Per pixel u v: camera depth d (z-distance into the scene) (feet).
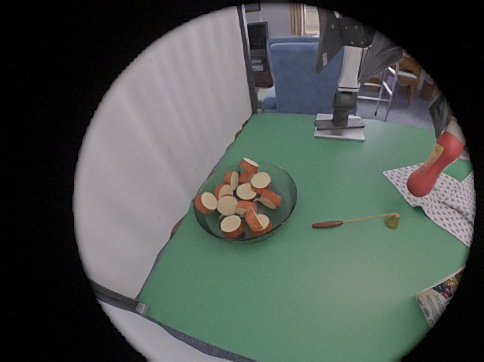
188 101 1.409
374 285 1.092
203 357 0.824
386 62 0.655
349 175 1.737
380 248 1.246
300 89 4.071
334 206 1.515
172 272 1.245
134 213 1.081
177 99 1.280
